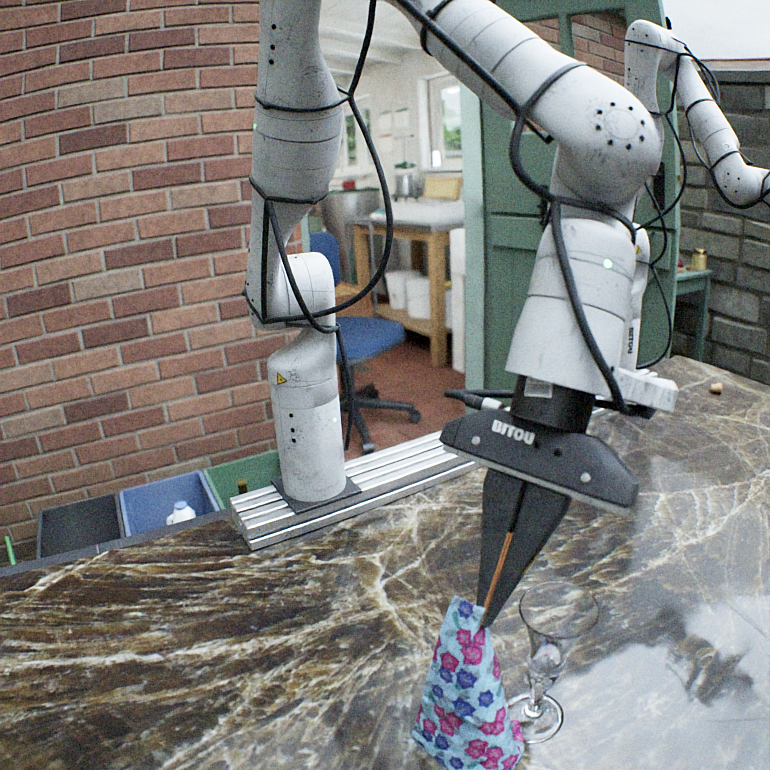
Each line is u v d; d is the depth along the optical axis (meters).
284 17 0.398
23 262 1.337
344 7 2.888
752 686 0.388
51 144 1.277
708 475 0.787
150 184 1.470
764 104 1.766
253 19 1.447
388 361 3.543
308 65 0.431
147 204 1.484
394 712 0.453
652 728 0.381
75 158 1.330
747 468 0.785
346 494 0.752
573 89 0.309
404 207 3.395
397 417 2.735
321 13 3.012
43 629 0.530
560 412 0.327
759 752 0.323
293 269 0.643
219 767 0.383
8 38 1.084
